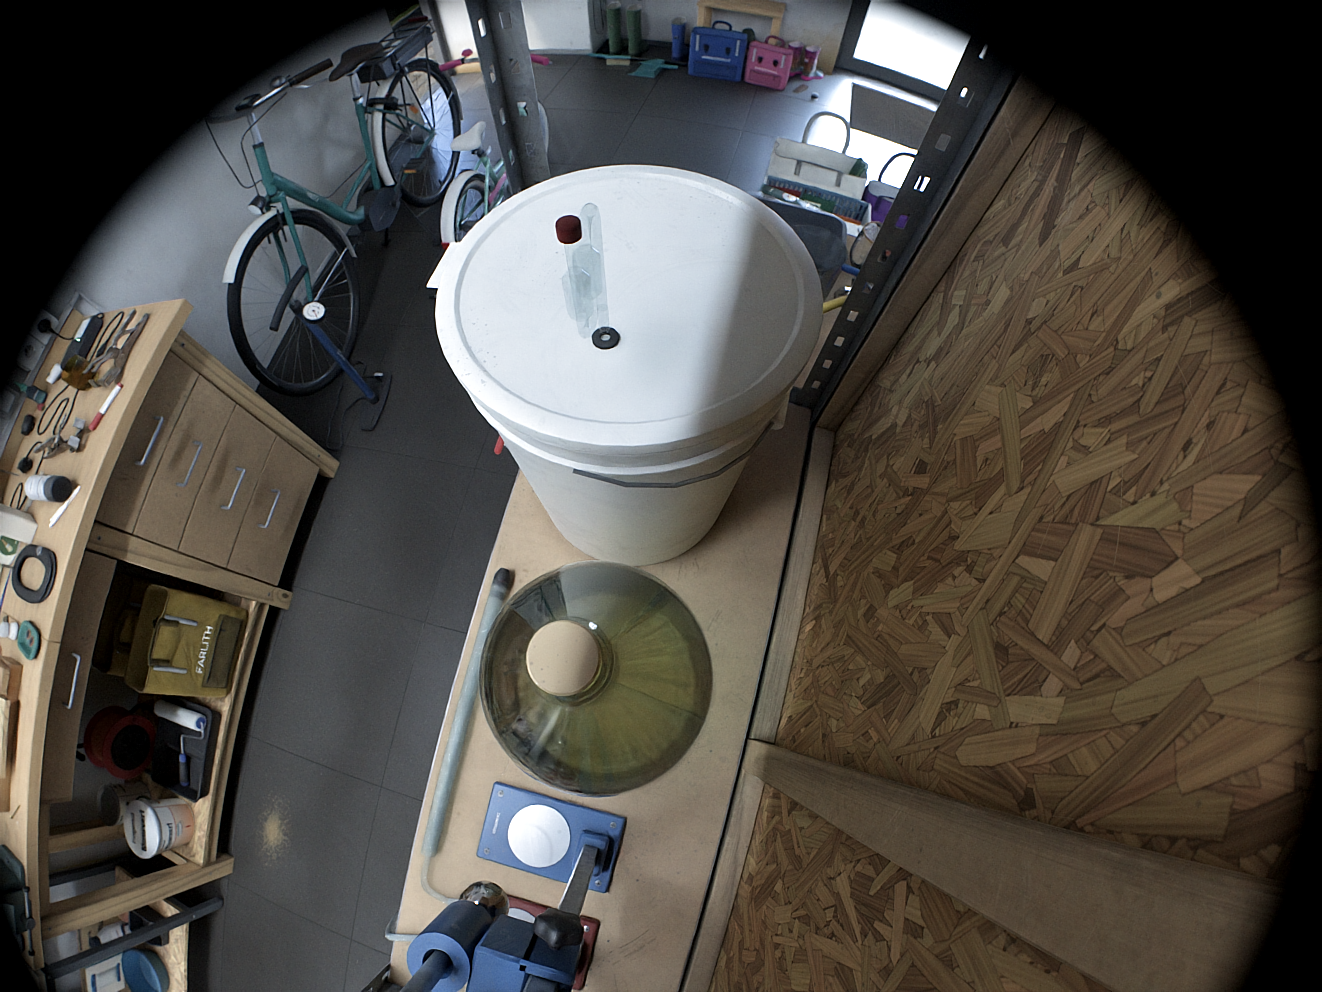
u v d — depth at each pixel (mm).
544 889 655
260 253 1381
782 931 458
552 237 357
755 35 1881
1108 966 105
